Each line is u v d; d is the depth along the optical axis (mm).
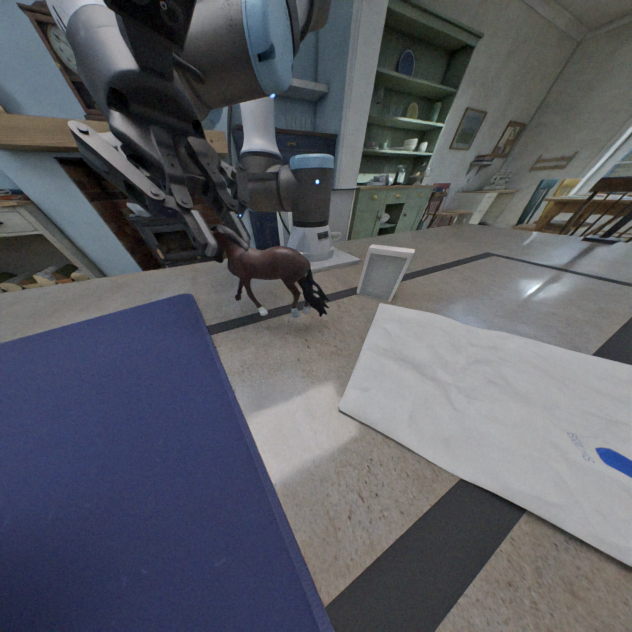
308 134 1407
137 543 89
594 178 2629
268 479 108
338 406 146
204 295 307
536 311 246
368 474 111
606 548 82
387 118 1724
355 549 88
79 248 1353
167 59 118
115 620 73
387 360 173
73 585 80
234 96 190
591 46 2268
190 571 82
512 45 2000
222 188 160
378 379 155
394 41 1538
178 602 76
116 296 312
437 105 1884
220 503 100
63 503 102
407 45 1592
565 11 1960
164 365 181
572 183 1917
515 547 87
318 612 74
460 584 80
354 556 86
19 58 844
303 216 348
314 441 126
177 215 141
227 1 141
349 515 97
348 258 414
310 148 1485
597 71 2284
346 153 1500
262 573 81
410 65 1686
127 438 128
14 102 904
